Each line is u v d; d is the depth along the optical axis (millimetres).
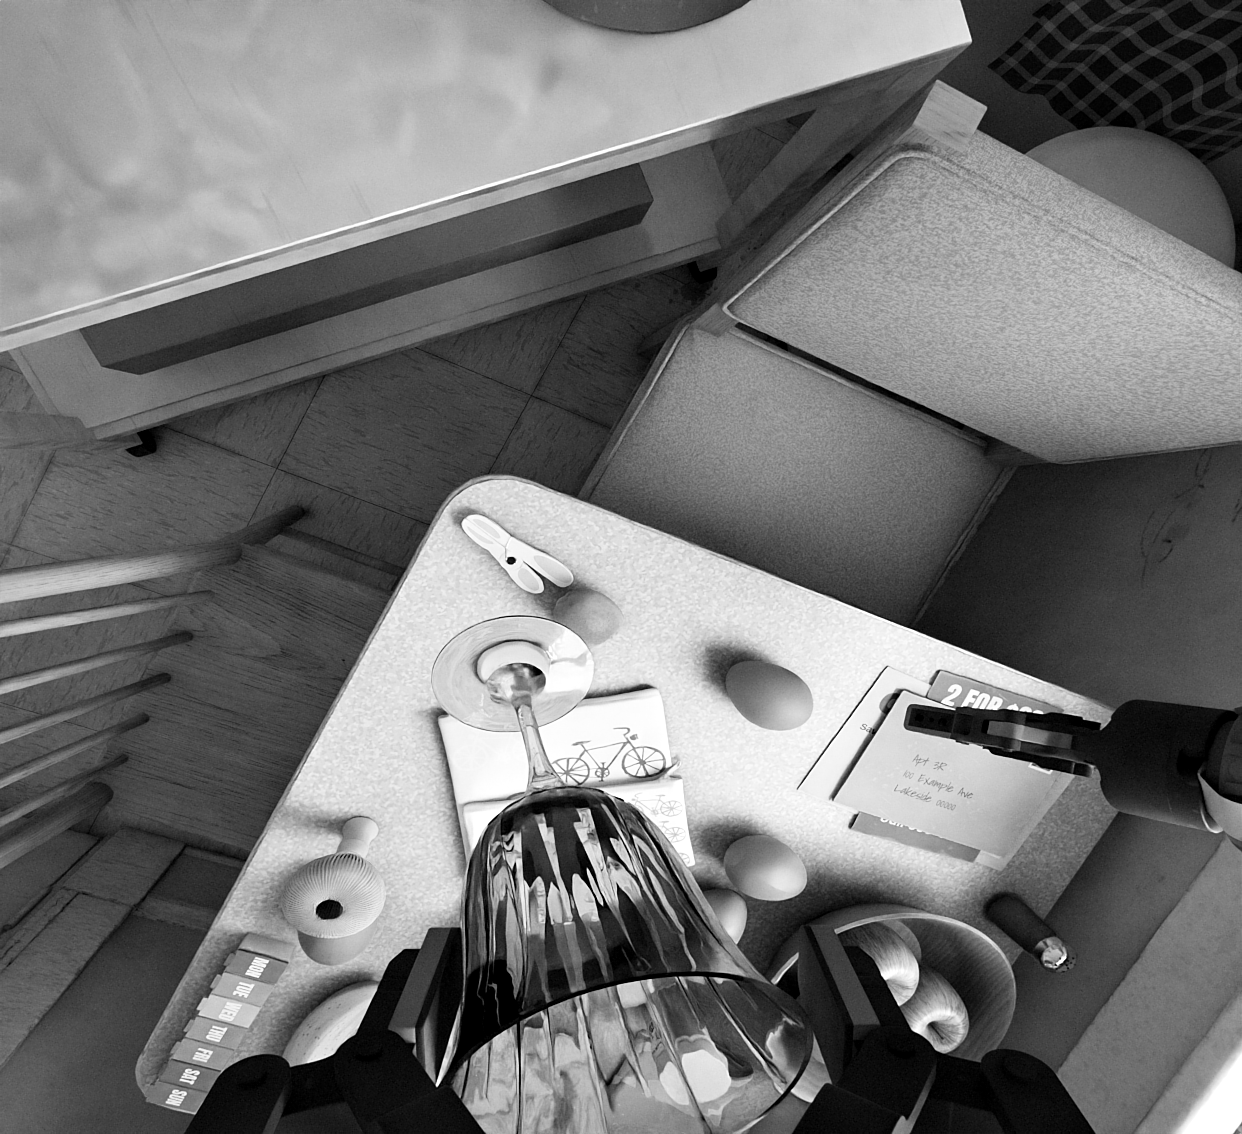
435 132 552
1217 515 879
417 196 558
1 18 506
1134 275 492
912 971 664
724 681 677
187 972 669
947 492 950
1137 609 912
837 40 574
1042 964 684
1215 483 903
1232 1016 585
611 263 1098
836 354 770
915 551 959
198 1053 655
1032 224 478
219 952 667
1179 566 890
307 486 1315
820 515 944
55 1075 927
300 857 659
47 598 1297
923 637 694
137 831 1386
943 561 977
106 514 1282
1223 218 824
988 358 666
